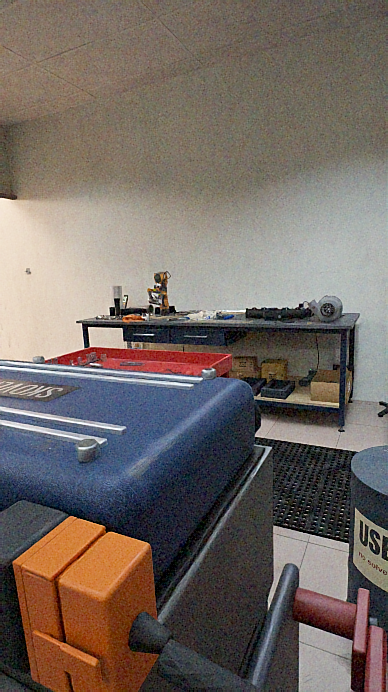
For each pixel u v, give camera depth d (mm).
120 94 3949
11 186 4824
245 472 279
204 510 220
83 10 2698
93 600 119
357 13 2868
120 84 3779
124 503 158
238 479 270
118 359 1879
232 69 3438
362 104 3070
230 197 3669
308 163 3321
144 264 4218
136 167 4032
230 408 255
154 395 265
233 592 251
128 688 130
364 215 3216
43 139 4474
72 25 2854
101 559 133
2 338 5447
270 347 3787
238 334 3381
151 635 128
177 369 1639
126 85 3805
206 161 3701
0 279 5233
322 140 3241
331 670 1187
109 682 124
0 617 140
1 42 3017
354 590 1287
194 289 4018
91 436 196
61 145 4382
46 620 131
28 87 3751
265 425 3058
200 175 3753
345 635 332
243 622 274
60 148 4396
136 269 4274
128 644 128
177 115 3735
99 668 119
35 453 188
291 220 3472
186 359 1718
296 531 1818
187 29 2967
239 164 3573
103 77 3630
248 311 3230
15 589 136
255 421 317
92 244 4464
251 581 287
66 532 147
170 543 184
